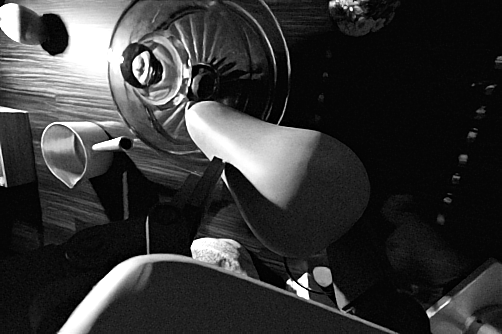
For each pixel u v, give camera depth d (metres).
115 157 0.559
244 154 0.104
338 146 0.094
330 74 0.379
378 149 0.383
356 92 0.374
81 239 0.061
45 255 0.059
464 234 0.374
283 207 0.088
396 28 0.339
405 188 0.384
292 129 0.106
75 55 0.525
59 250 0.062
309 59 0.383
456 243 0.380
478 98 0.330
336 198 0.084
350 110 0.382
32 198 0.695
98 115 0.545
